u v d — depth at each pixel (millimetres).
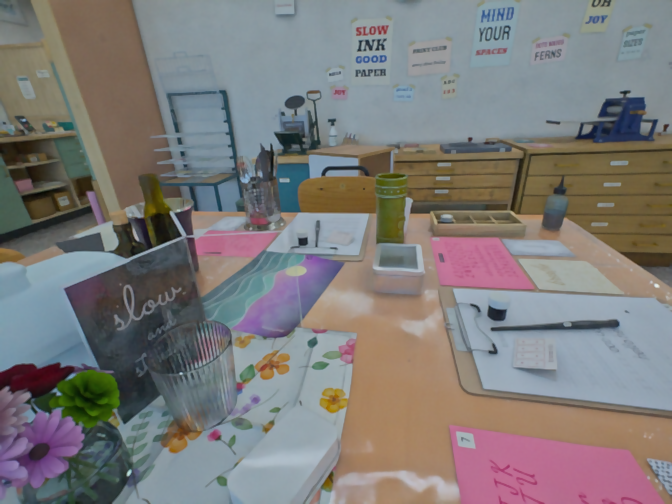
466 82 2404
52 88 4942
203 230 950
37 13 2035
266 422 362
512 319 501
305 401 384
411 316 529
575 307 522
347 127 2680
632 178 1957
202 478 312
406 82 2472
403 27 2338
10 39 5300
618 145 1897
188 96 2817
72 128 4180
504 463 311
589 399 367
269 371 431
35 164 3429
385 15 2329
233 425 361
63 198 3754
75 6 2167
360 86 2540
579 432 338
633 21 2119
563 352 433
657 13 2087
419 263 594
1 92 5122
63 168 3715
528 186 2073
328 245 801
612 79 2252
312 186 1369
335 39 2444
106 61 2388
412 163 2180
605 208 2048
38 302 365
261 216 954
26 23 5497
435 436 339
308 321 529
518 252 724
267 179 903
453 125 2533
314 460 289
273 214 946
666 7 2070
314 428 318
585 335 462
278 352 464
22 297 355
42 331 364
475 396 382
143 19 2636
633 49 2171
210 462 325
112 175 2452
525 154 2035
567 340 454
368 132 2666
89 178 4343
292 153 2413
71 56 2142
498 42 2275
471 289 589
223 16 2520
